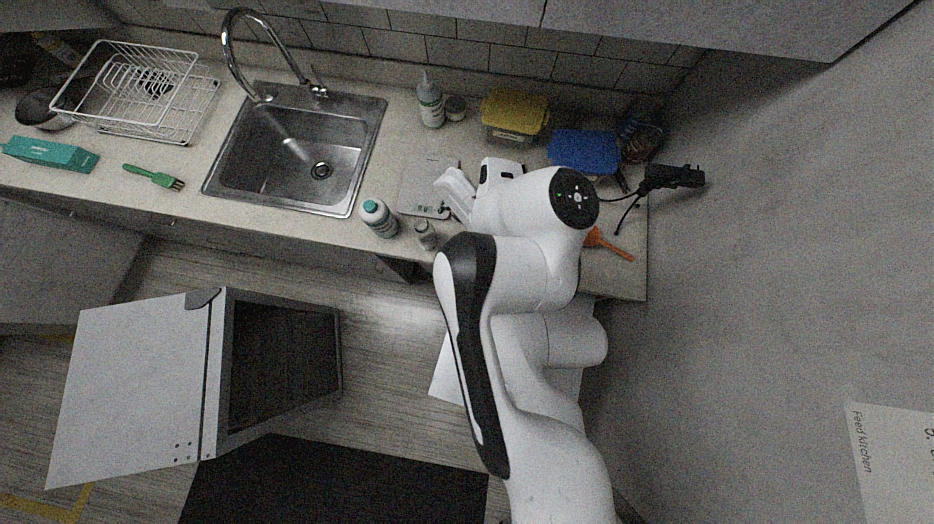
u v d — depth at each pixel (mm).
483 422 290
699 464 574
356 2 501
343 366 1661
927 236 330
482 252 305
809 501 393
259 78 1099
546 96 994
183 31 1044
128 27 1051
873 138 394
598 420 1006
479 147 997
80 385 855
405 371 1648
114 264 1681
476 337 299
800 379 429
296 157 1195
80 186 979
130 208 971
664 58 812
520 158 982
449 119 1026
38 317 1423
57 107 1075
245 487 1496
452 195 501
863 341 368
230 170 1018
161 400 841
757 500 457
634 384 835
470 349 297
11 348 1719
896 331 341
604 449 934
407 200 925
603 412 982
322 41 967
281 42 851
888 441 331
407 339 1697
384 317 1735
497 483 1489
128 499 1495
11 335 1740
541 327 560
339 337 1685
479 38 857
